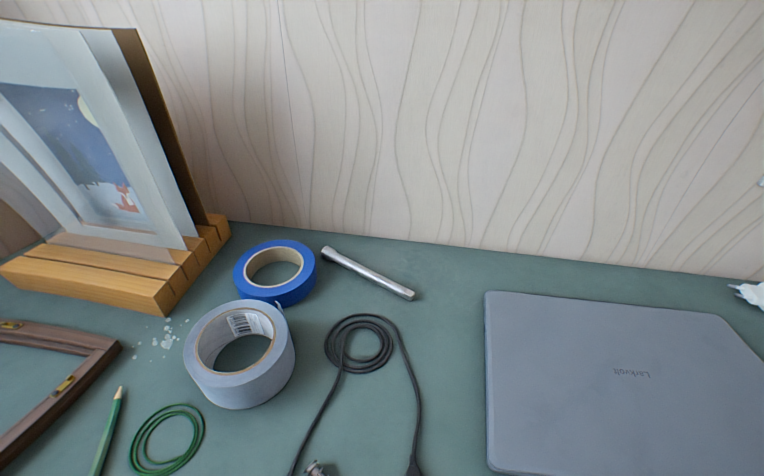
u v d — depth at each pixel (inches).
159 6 15.66
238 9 15.24
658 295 17.47
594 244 19.92
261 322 14.71
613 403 11.98
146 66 13.54
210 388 11.55
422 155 18.55
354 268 18.46
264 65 16.82
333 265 19.33
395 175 19.58
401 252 20.30
